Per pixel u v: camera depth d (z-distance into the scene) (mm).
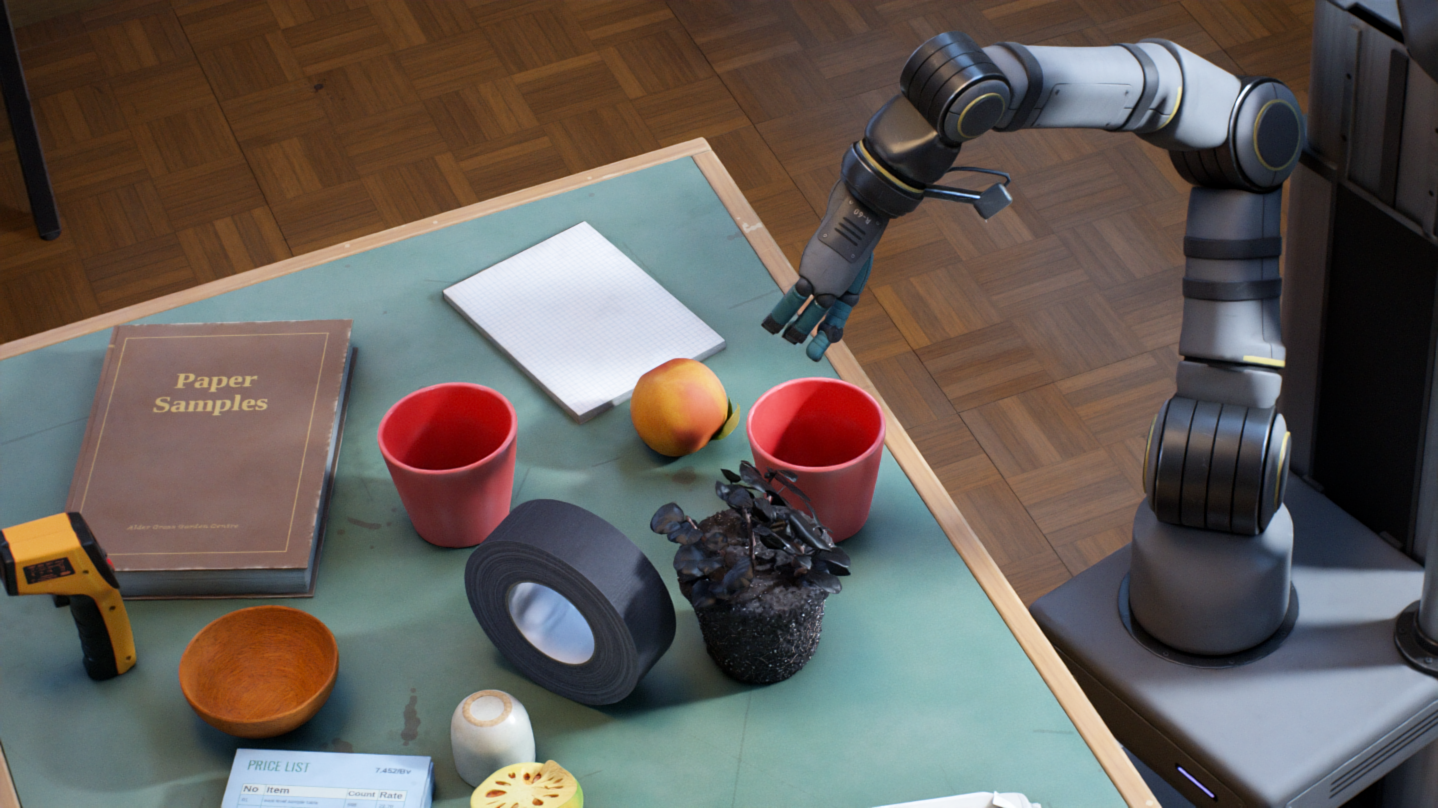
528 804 2247
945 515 2512
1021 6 4335
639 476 2570
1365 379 2607
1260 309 2497
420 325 2728
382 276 2781
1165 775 2585
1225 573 2542
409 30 4388
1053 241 3955
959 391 3760
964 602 2441
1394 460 2625
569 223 2819
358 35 4387
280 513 2515
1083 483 3629
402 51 4351
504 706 2312
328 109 4263
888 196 2299
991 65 2274
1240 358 2487
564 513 2318
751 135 4157
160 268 4033
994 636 2412
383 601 2483
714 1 4391
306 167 4170
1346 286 2572
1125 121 2399
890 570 2472
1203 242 2488
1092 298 3869
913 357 3810
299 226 4078
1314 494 2724
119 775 2363
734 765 2332
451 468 2564
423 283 2770
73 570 2349
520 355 2677
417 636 2452
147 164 4199
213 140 4229
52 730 2402
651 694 2391
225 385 2635
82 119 4285
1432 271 2471
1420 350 2529
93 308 3982
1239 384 2498
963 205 4020
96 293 4004
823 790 2309
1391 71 2405
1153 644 2604
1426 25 2120
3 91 3926
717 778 2324
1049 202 4013
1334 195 2528
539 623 2384
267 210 4107
